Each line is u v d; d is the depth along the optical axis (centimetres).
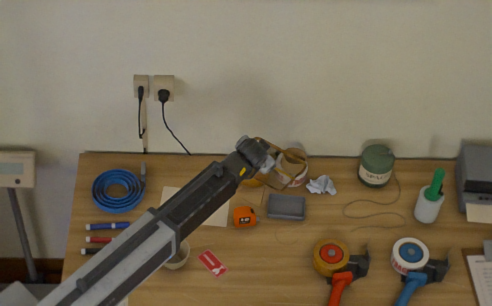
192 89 270.6
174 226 199.0
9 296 203.2
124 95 272.3
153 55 259.3
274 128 285.1
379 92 272.7
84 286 185.4
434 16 249.0
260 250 268.4
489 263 268.8
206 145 291.3
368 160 280.1
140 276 196.1
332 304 252.3
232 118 281.2
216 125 283.7
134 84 264.3
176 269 262.5
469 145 283.3
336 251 263.5
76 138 287.7
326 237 272.7
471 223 278.9
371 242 272.3
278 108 277.8
